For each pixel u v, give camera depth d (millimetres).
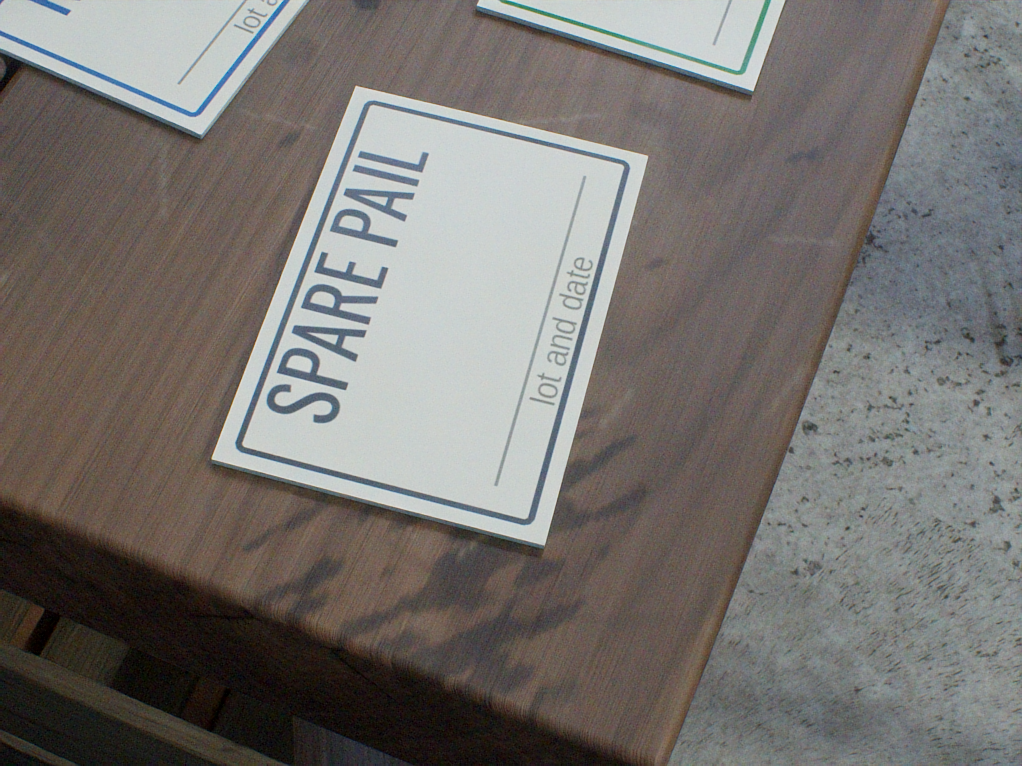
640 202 388
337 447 350
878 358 1265
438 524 345
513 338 366
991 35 1436
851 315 1282
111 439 349
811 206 392
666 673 333
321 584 337
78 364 357
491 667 331
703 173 394
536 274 375
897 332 1278
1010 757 1118
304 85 397
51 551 346
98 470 345
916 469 1221
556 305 371
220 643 348
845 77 412
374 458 350
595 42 409
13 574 361
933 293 1298
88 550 339
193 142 387
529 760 337
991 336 1283
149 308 365
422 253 375
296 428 352
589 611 338
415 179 385
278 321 364
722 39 413
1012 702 1138
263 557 339
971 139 1376
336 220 378
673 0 418
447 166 387
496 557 343
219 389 356
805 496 1204
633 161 392
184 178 382
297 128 391
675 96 404
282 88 397
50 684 723
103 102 391
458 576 340
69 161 382
